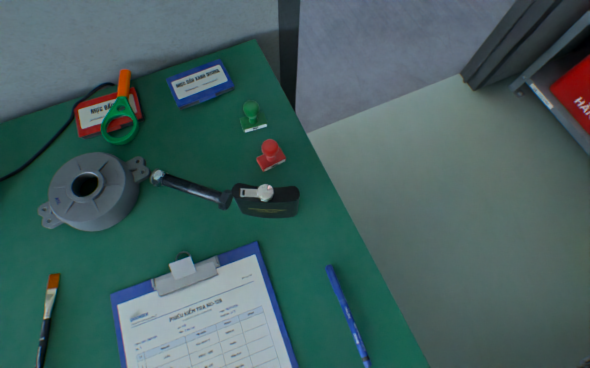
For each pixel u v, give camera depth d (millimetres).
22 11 467
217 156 574
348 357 460
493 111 1602
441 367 1194
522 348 1219
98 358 458
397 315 481
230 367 452
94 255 509
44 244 515
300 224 530
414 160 1500
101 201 497
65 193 502
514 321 1253
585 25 1241
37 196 544
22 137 584
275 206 462
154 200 543
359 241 521
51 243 516
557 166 1495
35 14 478
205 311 478
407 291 1289
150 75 636
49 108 607
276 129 595
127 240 518
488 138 1546
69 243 516
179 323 471
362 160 1497
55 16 492
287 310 482
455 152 1517
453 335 1233
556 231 1383
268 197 431
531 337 1233
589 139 1416
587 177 1477
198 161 570
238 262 504
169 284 481
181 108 603
